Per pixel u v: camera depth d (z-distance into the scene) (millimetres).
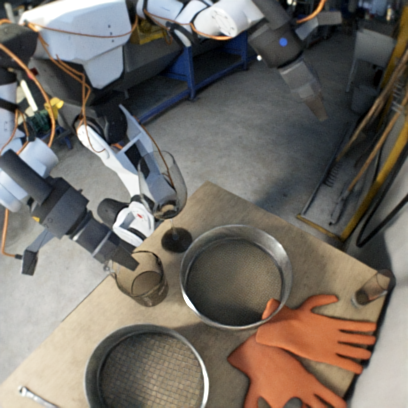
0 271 1447
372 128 2213
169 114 2537
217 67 3384
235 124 2320
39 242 358
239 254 498
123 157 770
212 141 2165
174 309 444
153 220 923
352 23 5073
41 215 341
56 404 320
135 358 386
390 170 917
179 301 454
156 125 2415
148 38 1654
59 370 365
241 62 3102
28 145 340
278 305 410
